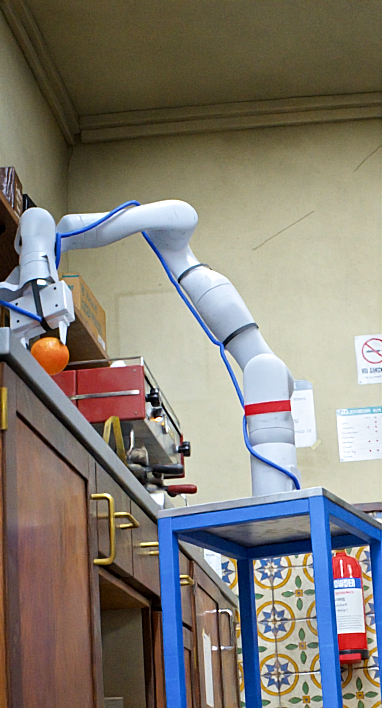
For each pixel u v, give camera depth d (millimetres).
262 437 2307
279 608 4410
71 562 1937
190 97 4658
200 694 3214
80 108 4654
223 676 3757
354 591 4262
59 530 1873
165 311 4617
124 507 2397
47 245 2226
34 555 1714
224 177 4722
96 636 2053
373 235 4680
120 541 2330
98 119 4704
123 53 4308
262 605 4411
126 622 2731
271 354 2416
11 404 1626
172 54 4348
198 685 3218
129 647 2721
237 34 4260
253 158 4738
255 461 2310
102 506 2185
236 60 4429
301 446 4520
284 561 4441
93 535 2091
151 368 4574
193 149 4745
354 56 4470
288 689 4356
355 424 4537
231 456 4513
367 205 4703
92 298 4163
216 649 3682
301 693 4354
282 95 4706
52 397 1827
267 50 4381
